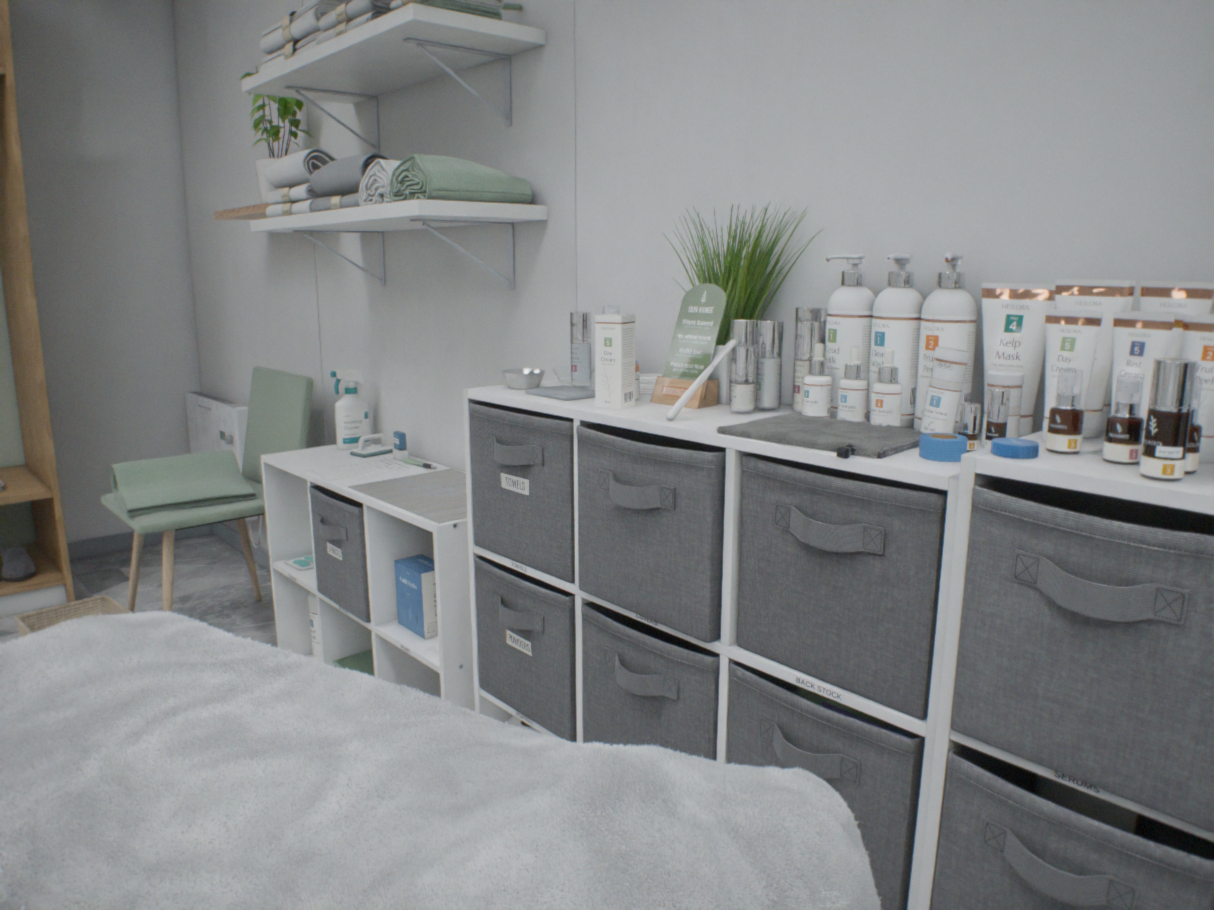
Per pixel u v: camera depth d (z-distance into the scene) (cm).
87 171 322.9
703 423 125.2
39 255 316.9
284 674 66.9
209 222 329.9
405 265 226.3
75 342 329.8
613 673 138.5
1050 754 85.8
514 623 154.1
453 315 212.8
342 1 192.4
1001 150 112.0
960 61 114.1
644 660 132.2
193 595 303.7
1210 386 84.8
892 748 102.5
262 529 331.7
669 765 50.9
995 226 114.1
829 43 128.0
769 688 115.6
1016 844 88.4
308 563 239.9
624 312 168.6
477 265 202.4
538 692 155.8
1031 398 109.2
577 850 42.9
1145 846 79.4
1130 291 98.9
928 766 99.9
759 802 48.6
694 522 119.9
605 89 163.8
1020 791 88.4
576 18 166.8
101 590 307.5
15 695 61.9
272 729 58.5
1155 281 97.4
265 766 54.2
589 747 53.7
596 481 134.0
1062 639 83.2
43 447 286.3
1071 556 81.4
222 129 308.2
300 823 48.4
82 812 48.9
